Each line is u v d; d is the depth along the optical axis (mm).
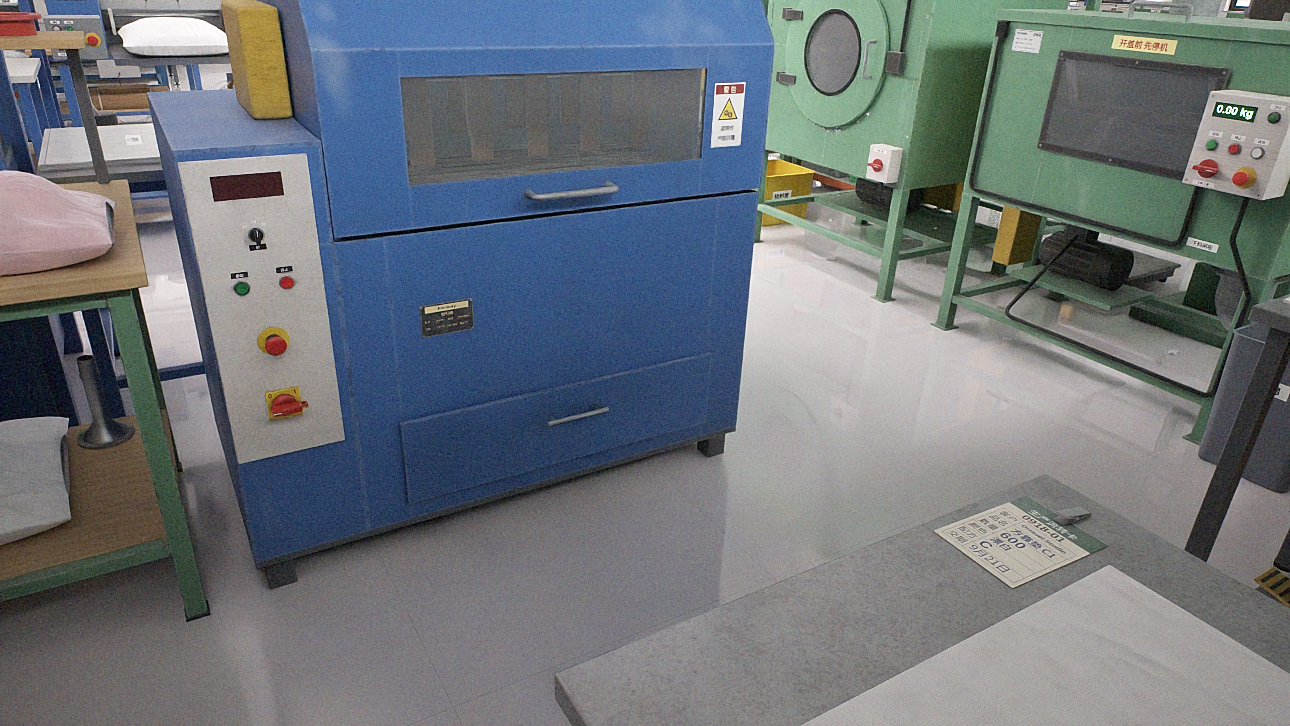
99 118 4393
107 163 2254
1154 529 2255
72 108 3791
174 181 1618
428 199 1731
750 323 3459
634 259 2057
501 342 1953
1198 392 2641
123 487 1915
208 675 1685
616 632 1835
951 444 2625
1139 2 2618
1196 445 2676
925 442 2631
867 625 745
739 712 653
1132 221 2733
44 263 1438
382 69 1587
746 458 2506
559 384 2086
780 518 2238
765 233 4643
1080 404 2906
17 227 1405
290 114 1774
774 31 4014
